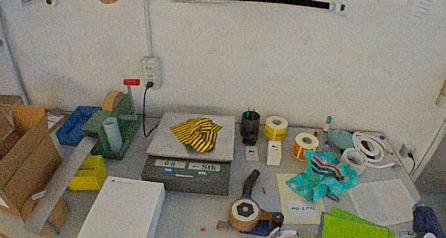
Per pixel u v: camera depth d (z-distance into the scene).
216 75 1.091
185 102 1.185
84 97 1.211
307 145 0.959
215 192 0.815
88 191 0.810
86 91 1.187
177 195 0.830
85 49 1.049
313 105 1.140
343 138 1.106
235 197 0.833
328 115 1.166
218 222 0.729
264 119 1.208
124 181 0.787
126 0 0.913
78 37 1.014
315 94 1.105
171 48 1.030
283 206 0.800
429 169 1.575
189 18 0.949
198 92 1.148
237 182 0.890
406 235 0.658
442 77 0.972
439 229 0.630
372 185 0.866
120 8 0.933
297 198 0.828
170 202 0.803
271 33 0.961
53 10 0.936
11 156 0.601
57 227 0.657
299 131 1.158
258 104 1.161
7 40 1.000
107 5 0.926
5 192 0.590
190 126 0.974
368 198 0.814
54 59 1.086
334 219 0.740
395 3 0.820
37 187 0.754
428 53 0.917
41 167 0.783
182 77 1.108
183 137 0.929
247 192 0.798
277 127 1.056
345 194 0.837
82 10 0.939
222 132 0.968
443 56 0.910
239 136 1.116
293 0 0.807
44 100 1.244
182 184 0.804
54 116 1.190
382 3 0.831
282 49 0.997
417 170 1.341
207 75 1.094
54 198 0.631
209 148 0.873
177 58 1.055
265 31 0.959
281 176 0.916
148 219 0.672
